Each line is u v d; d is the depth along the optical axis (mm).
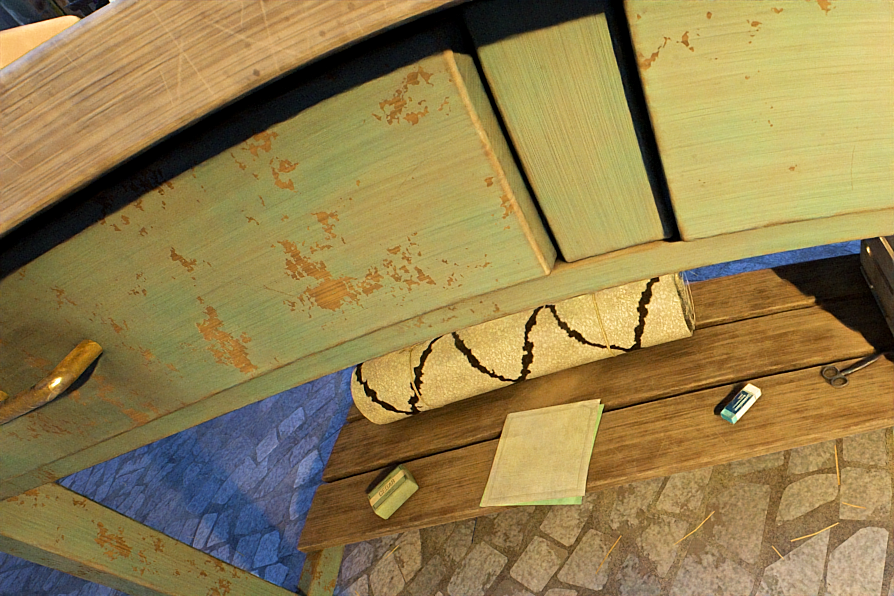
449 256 179
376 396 601
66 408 125
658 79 154
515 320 645
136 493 786
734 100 169
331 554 573
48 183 54
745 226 219
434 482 612
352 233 151
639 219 211
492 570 734
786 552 769
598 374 737
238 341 158
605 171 187
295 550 725
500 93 145
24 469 131
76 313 103
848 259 908
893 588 728
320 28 72
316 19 70
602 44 144
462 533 774
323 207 137
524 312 652
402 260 171
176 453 885
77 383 121
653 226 216
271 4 61
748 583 735
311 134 115
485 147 150
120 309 114
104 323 113
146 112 60
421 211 158
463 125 140
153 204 97
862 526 796
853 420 673
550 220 196
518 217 179
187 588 315
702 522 801
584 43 142
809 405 690
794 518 805
